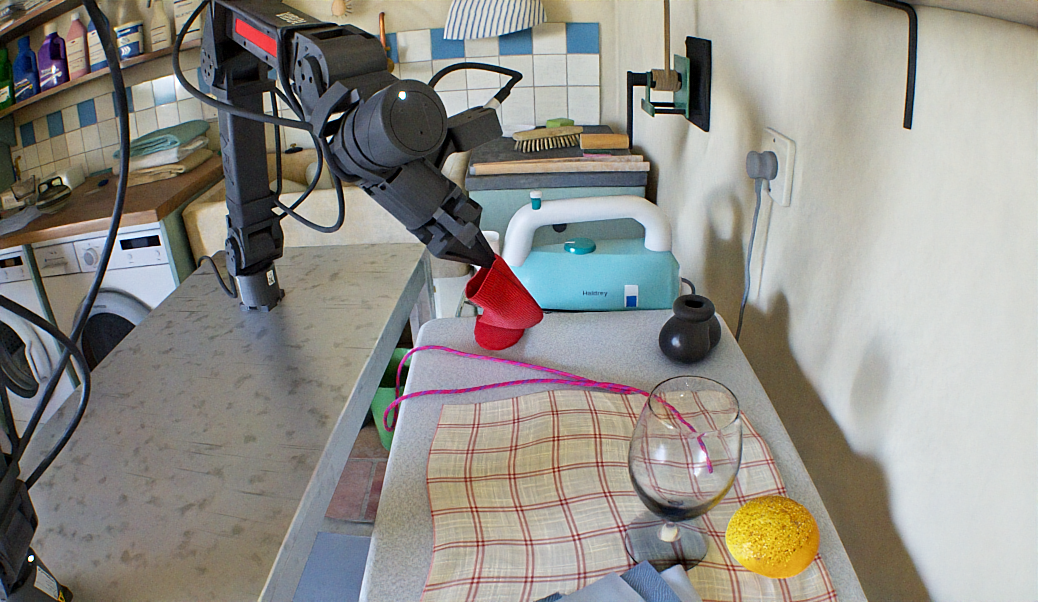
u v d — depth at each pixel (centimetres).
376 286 85.0
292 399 61.3
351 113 43.7
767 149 67.0
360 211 133.4
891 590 39.5
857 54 43.9
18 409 163.4
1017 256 26.6
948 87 31.6
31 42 148.4
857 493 48.5
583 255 74.0
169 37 145.4
